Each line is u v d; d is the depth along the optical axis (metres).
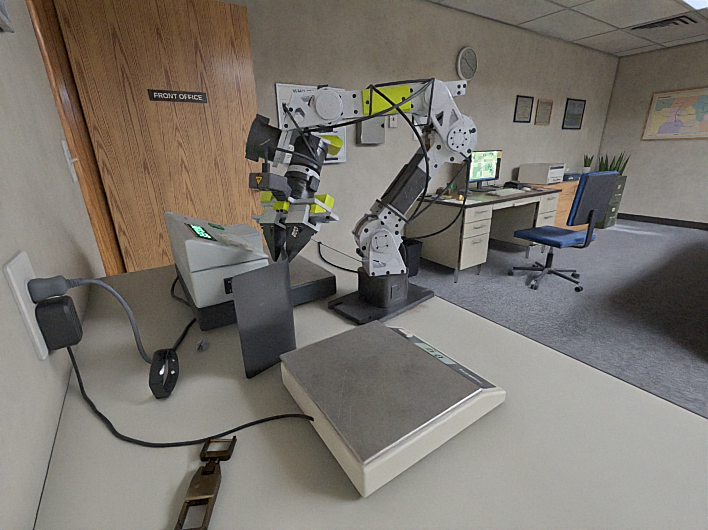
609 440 0.368
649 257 3.620
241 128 2.170
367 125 2.845
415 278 3.208
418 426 0.329
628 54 4.914
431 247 3.229
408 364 0.422
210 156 2.114
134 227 1.991
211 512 0.301
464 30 3.252
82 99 1.713
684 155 4.673
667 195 4.907
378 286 0.648
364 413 0.346
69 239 0.724
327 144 0.580
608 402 0.422
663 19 3.509
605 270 3.286
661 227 4.853
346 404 0.359
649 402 0.420
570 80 4.491
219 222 2.254
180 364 0.519
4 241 0.385
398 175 0.651
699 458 0.345
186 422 0.408
